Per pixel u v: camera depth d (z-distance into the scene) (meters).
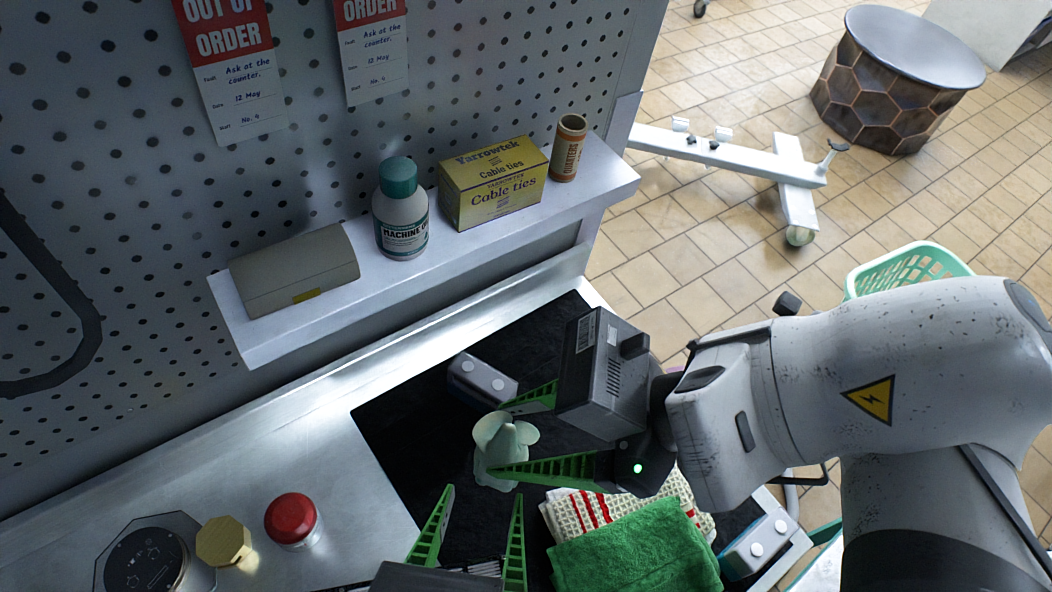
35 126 0.336
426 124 0.539
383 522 0.723
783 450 0.305
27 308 0.421
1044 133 3.319
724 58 3.243
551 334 0.918
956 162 2.973
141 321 0.502
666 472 0.371
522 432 0.463
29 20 0.296
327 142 0.486
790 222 2.272
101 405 0.545
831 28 3.695
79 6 0.306
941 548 0.254
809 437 0.295
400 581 0.284
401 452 0.776
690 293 2.181
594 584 0.663
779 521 0.708
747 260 2.321
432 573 0.291
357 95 0.454
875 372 0.271
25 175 0.353
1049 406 0.242
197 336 0.559
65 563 0.640
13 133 0.331
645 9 0.631
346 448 0.773
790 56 3.376
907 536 0.268
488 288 0.866
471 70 0.522
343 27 0.403
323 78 0.438
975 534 0.256
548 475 0.399
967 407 0.253
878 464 0.311
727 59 3.241
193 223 0.462
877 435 0.278
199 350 0.576
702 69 3.135
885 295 0.293
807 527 1.701
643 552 0.672
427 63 0.487
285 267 0.468
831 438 0.294
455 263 0.567
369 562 0.693
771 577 0.741
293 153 0.473
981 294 0.259
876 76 2.678
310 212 0.533
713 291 2.201
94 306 0.415
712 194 2.528
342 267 0.490
